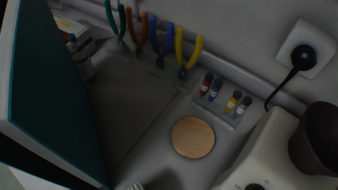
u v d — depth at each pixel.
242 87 0.476
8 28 0.165
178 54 0.419
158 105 0.469
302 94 0.379
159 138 0.429
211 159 0.398
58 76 0.243
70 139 0.210
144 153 0.416
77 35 0.485
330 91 0.321
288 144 0.247
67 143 0.195
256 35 0.364
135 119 0.456
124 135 0.439
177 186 0.379
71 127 0.231
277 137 0.255
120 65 0.540
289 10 0.281
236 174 0.266
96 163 0.313
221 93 0.472
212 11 0.391
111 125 0.453
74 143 0.221
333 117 0.213
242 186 0.265
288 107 0.415
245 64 0.436
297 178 0.226
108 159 0.416
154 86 0.497
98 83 0.515
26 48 0.155
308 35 0.253
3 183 1.308
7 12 0.181
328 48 0.239
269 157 0.243
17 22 0.149
